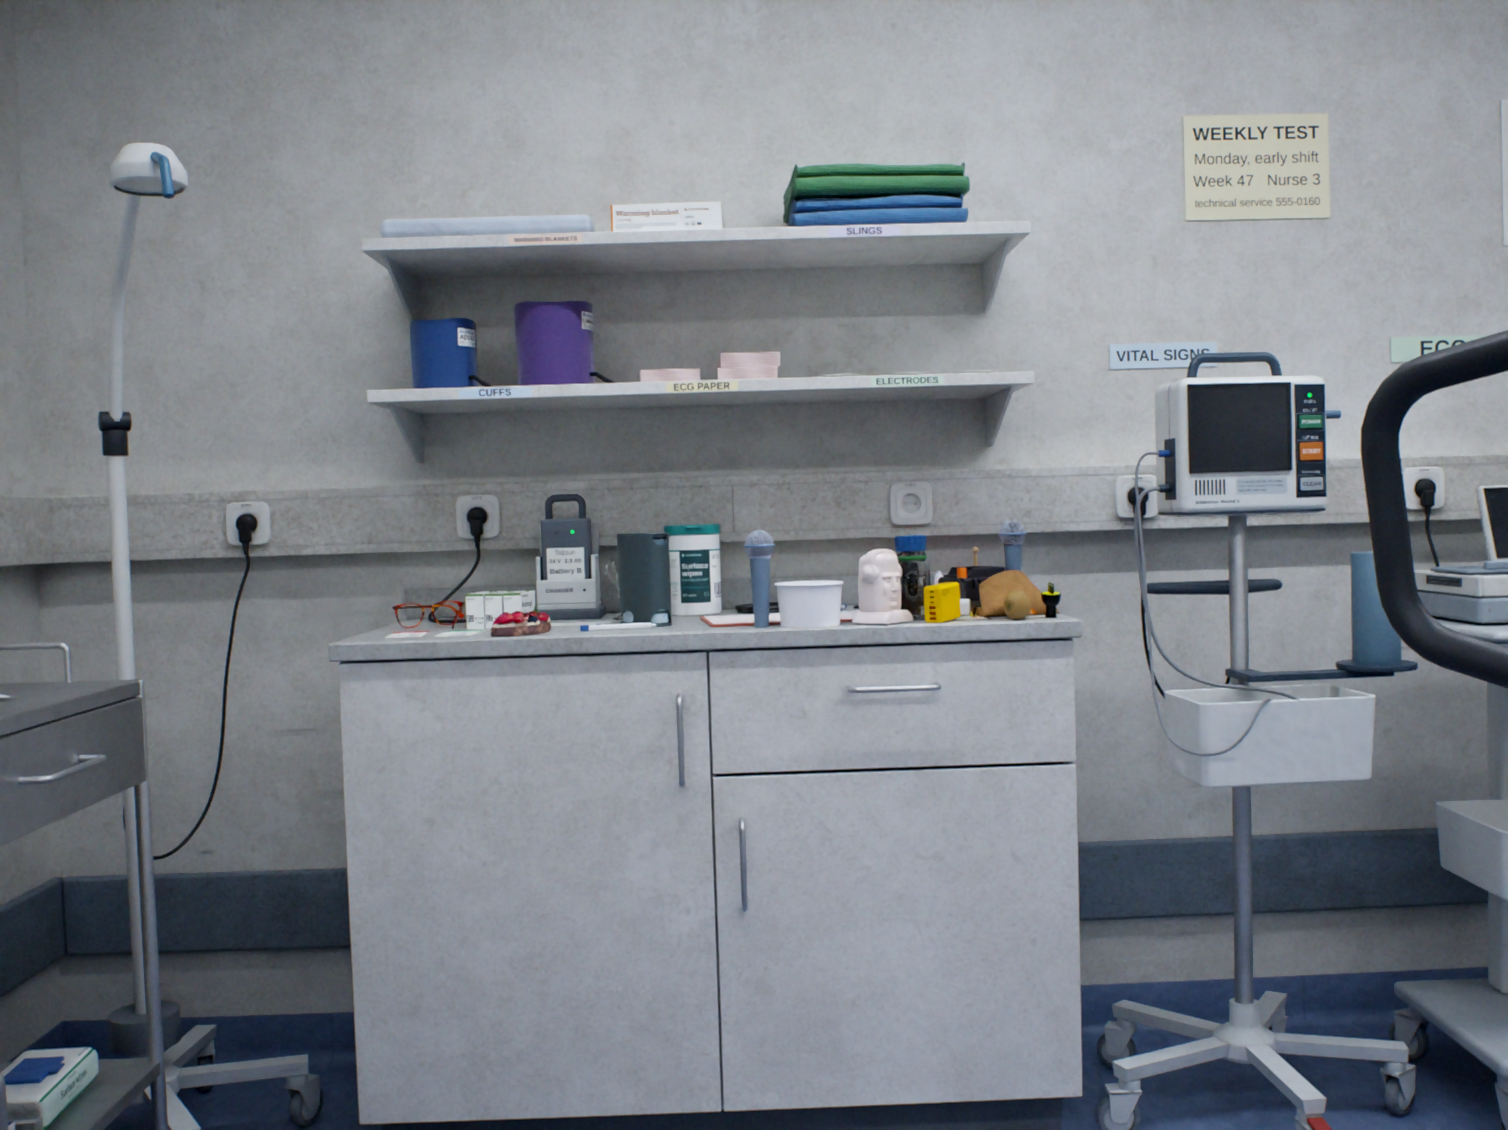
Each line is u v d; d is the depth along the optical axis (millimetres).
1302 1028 2870
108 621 2813
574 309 2607
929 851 2304
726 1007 2306
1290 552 2865
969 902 2309
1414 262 2848
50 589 2808
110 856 2831
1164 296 2839
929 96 2812
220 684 2823
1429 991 2633
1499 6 2832
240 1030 2848
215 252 2790
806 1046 2311
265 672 2825
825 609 2279
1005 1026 2318
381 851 2283
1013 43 2812
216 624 2819
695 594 2637
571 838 2289
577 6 2789
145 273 2789
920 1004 2313
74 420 2796
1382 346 2853
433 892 2287
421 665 2273
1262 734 2269
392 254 2543
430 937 2290
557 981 2298
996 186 2822
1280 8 2822
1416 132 2838
